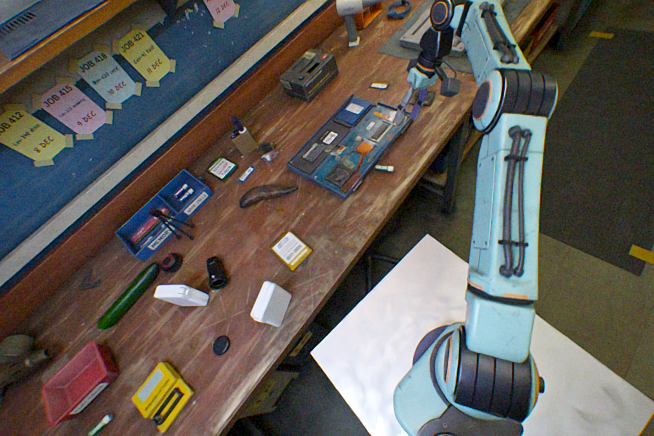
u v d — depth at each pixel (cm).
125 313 75.0
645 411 46.9
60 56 65.5
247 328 65.2
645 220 124.9
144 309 74.3
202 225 83.9
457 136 102.7
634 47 172.7
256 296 68.6
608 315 111.7
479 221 31.4
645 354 103.5
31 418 66.8
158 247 82.9
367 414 55.5
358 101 91.5
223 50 91.9
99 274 83.9
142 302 75.5
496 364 27.8
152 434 58.9
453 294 62.6
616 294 114.4
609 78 165.9
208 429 56.9
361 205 74.4
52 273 81.8
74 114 71.5
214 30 87.3
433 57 51.2
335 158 82.3
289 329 62.9
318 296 65.0
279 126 97.9
